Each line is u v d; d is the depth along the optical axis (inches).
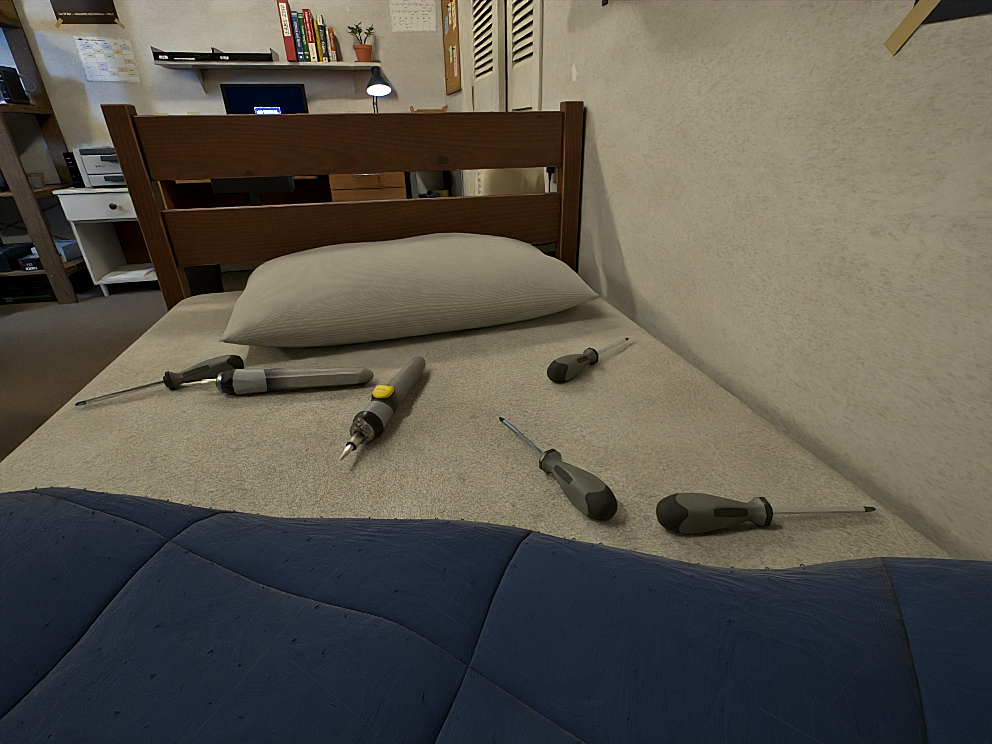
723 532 16.90
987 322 16.51
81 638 11.47
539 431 22.75
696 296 32.11
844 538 16.52
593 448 21.45
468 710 9.97
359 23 111.40
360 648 10.87
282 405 25.27
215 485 19.61
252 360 30.19
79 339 90.87
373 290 30.66
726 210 28.37
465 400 25.50
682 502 16.57
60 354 84.82
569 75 48.00
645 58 34.71
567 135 45.35
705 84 28.88
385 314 30.57
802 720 9.22
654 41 33.41
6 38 102.81
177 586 12.24
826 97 21.35
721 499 16.84
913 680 9.24
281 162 41.32
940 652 9.47
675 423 23.04
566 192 47.57
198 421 23.91
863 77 19.66
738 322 28.48
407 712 9.91
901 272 19.09
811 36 21.72
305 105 113.47
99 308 106.78
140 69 111.13
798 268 23.86
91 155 101.80
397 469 20.46
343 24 116.26
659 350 30.44
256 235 43.23
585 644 10.79
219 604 11.92
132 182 39.14
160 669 10.89
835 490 18.66
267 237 43.50
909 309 18.96
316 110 122.28
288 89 111.62
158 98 114.07
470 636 11.00
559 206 48.43
